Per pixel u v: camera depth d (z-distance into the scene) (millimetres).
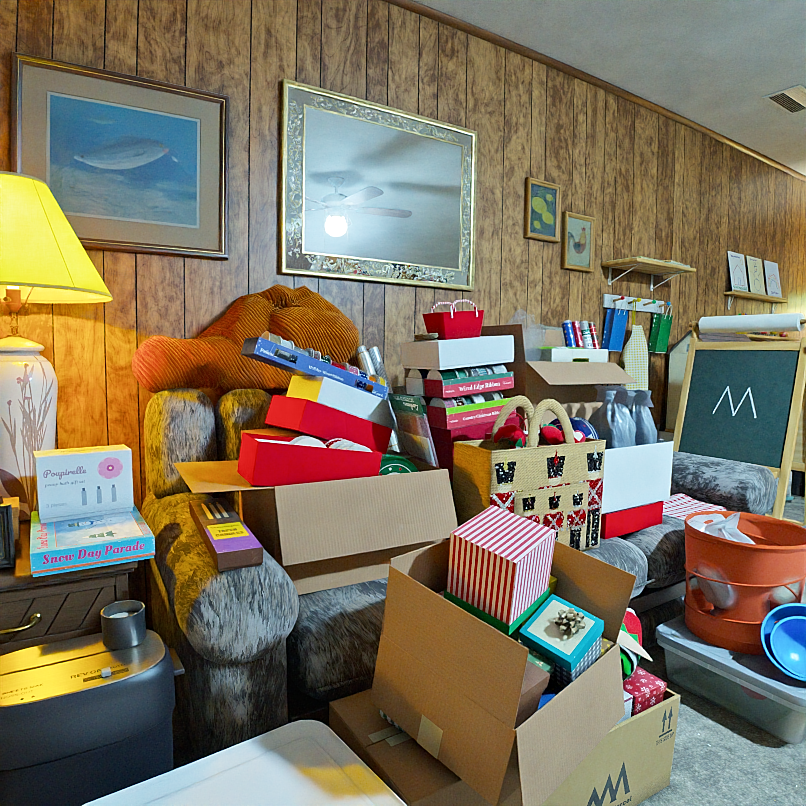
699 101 2921
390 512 1347
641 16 2189
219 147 1836
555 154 2653
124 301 1742
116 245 1689
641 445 1776
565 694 908
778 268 3913
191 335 1860
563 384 1786
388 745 970
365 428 1550
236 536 1093
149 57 1706
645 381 2952
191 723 1168
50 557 1011
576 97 2697
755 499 1995
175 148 1765
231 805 782
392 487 1367
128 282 1743
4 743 767
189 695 1174
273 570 1054
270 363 1556
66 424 1686
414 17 2187
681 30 2269
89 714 825
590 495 1594
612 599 1091
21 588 1024
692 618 1628
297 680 1146
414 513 1377
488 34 2358
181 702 1289
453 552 1013
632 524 1776
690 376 2697
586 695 960
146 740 892
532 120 2559
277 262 1992
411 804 837
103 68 1642
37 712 786
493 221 2489
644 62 2552
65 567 1027
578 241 2766
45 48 1555
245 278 1938
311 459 1279
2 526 1039
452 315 1779
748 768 1251
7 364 1272
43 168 1578
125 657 924
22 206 1224
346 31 2043
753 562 1461
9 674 852
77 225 1641
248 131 1893
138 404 1794
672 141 3130
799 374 2266
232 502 1633
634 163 2966
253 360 1727
